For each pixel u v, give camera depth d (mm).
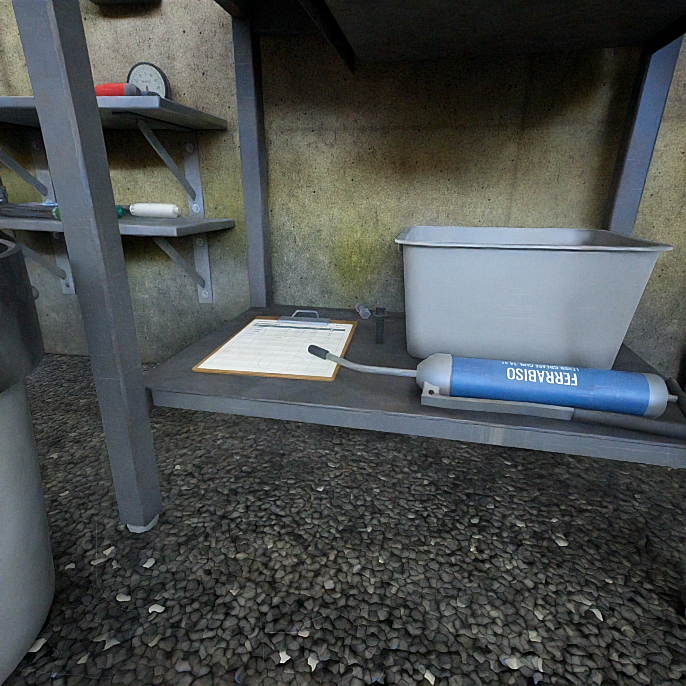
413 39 700
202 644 506
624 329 663
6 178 1190
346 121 973
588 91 870
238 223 1100
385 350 787
